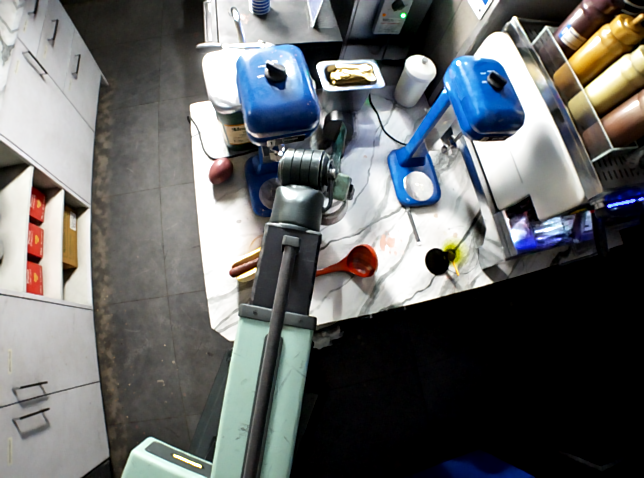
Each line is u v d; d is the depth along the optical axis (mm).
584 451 1153
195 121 982
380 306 887
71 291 1488
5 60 980
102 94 1981
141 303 1651
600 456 1102
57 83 1357
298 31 929
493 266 961
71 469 1033
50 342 1098
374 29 975
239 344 397
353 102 997
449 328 1808
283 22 934
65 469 1003
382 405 1647
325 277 893
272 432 370
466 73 596
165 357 1590
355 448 1567
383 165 1012
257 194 914
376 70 933
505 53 723
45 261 1270
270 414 376
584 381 1800
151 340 1604
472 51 861
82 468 1094
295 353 402
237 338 399
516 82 713
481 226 994
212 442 1263
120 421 1461
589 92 553
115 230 1742
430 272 931
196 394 1557
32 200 1242
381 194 983
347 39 1025
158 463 468
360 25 974
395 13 919
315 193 484
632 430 1210
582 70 558
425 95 1119
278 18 938
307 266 443
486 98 575
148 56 2108
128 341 1585
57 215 1335
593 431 1298
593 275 2030
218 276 859
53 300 1172
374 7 912
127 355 1564
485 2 726
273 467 358
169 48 2146
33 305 1041
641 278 2082
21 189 1108
